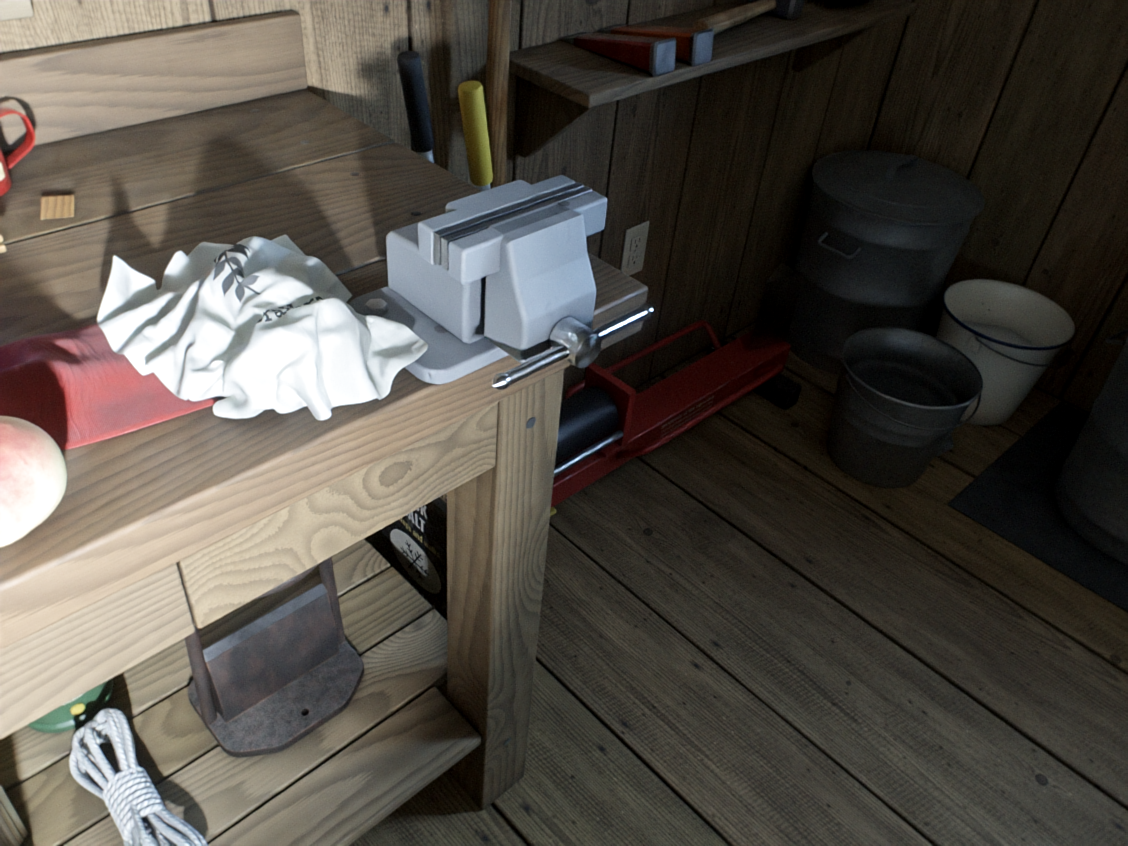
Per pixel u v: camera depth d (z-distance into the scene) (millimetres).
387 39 1236
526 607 1113
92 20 978
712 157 1914
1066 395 2261
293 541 760
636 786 1401
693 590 1711
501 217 658
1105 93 1945
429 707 1254
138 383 673
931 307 2218
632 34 1446
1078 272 2125
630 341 2063
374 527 826
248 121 1065
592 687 1531
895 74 2257
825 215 2099
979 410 2134
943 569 1799
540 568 1086
